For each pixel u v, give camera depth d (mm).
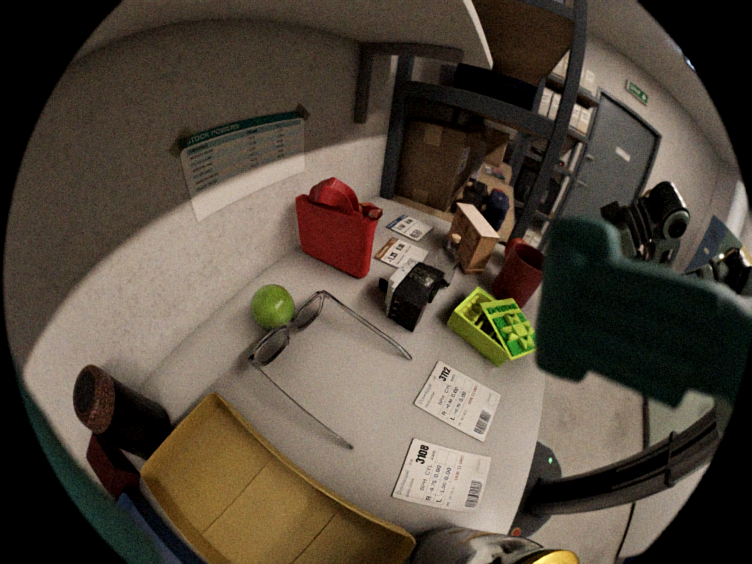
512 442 216
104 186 96
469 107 418
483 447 215
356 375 275
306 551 109
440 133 540
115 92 53
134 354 178
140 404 130
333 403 245
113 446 94
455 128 558
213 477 143
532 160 1811
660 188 127
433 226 563
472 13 114
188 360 241
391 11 141
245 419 201
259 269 376
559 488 431
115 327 147
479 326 319
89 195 81
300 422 222
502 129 1535
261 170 288
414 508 162
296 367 271
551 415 1029
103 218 107
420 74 536
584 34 139
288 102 262
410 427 233
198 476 137
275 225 369
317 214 348
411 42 259
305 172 375
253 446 185
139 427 111
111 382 99
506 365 302
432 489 178
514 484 174
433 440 222
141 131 109
